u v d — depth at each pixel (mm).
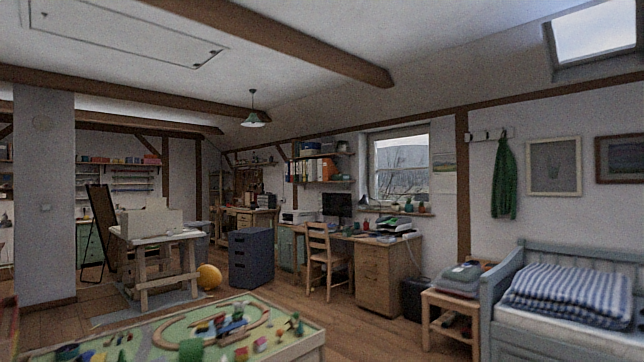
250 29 2008
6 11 1993
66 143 3375
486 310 1964
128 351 1448
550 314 1797
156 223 3277
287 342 1512
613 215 2233
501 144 2720
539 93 2558
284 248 4475
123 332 1637
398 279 2954
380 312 2914
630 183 2168
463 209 3019
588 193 2334
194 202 6571
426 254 3310
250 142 5911
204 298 3481
